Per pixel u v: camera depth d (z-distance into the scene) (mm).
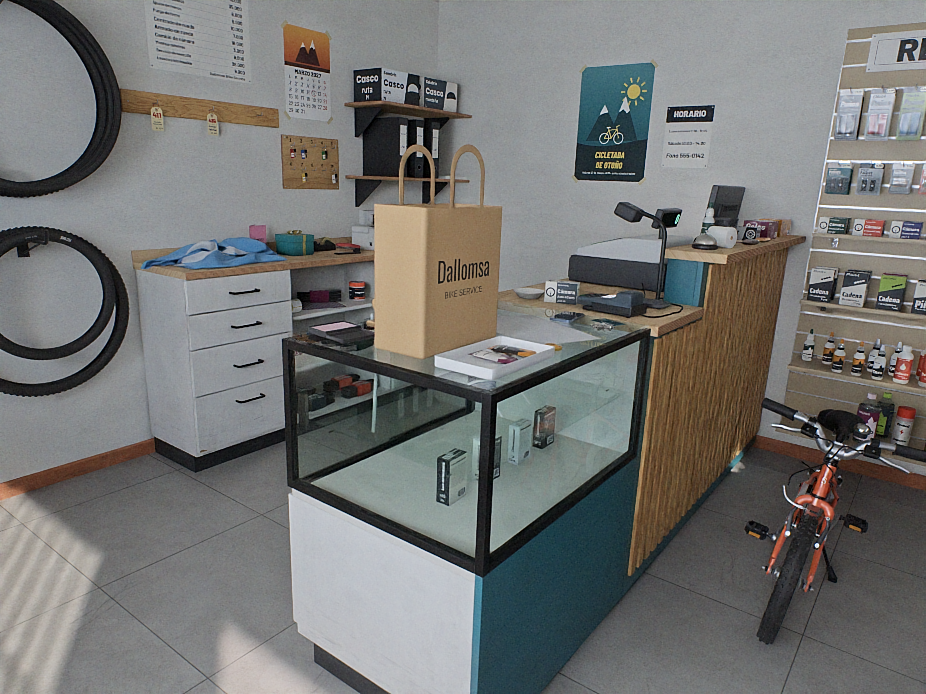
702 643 1904
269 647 1824
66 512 2494
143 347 2908
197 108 2906
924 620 2045
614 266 2461
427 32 4009
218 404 2818
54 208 2539
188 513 2519
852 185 2901
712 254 2057
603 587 1895
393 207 1365
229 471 2884
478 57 3944
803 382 3165
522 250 4011
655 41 3302
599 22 3457
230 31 2981
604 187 3613
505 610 1413
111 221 2718
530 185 3892
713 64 3159
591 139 3606
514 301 2107
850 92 2745
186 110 2867
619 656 1839
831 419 2222
